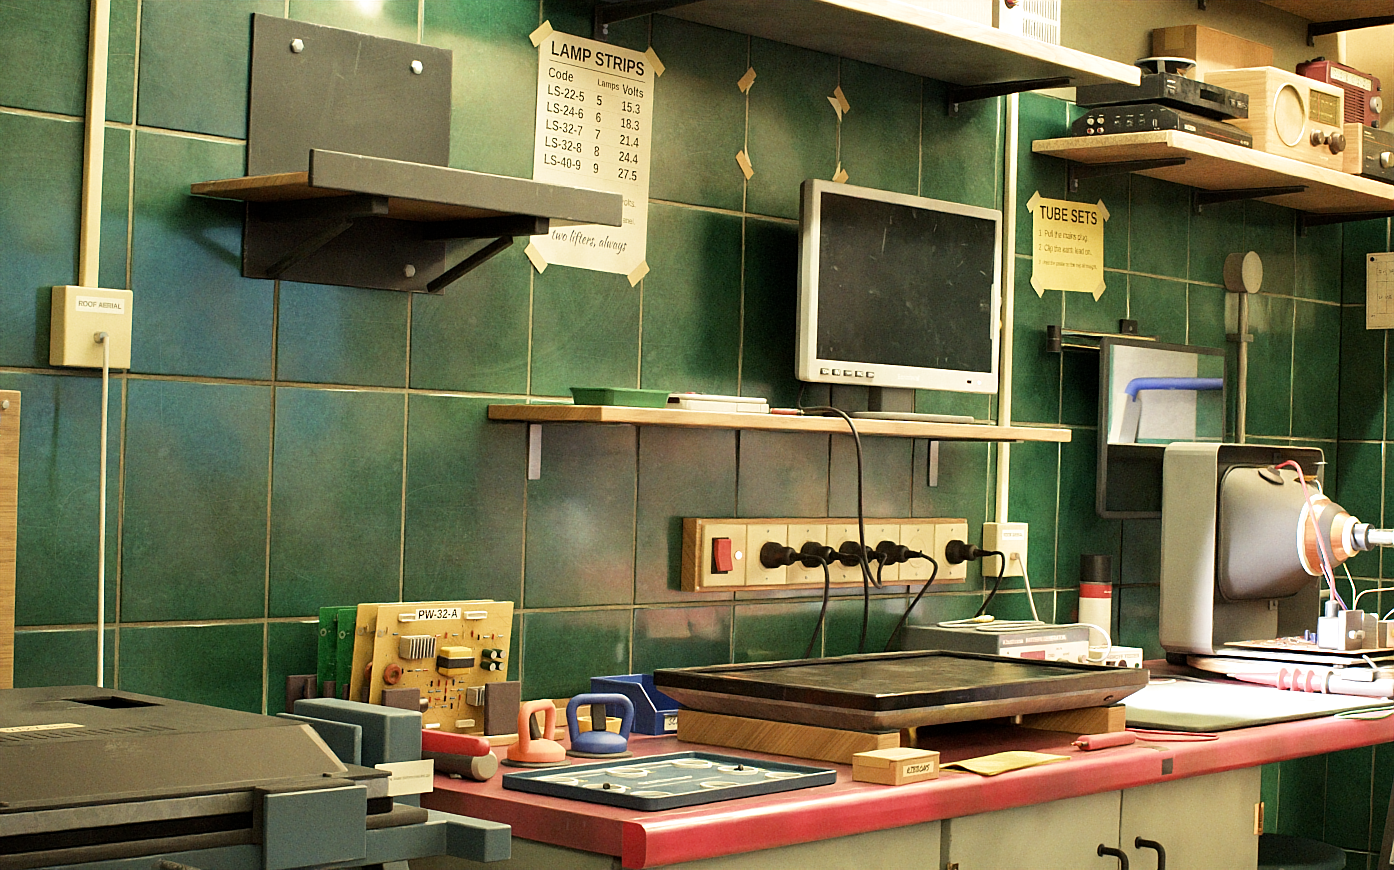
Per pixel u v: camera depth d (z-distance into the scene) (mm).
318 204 2535
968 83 3569
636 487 3077
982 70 3446
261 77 2603
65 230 2423
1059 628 3400
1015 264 3714
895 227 3279
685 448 3145
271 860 1788
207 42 2553
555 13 2949
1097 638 3804
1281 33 4364
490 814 2222
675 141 3119
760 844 2202
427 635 2550
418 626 2542
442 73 2803
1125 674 2847
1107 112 3691
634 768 2420
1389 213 4299
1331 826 4540
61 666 2428
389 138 2744
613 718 2755
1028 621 3479
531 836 2183
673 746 2655
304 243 2558
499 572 2894
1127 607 3982
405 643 2519
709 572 3133
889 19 3029
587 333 3002
